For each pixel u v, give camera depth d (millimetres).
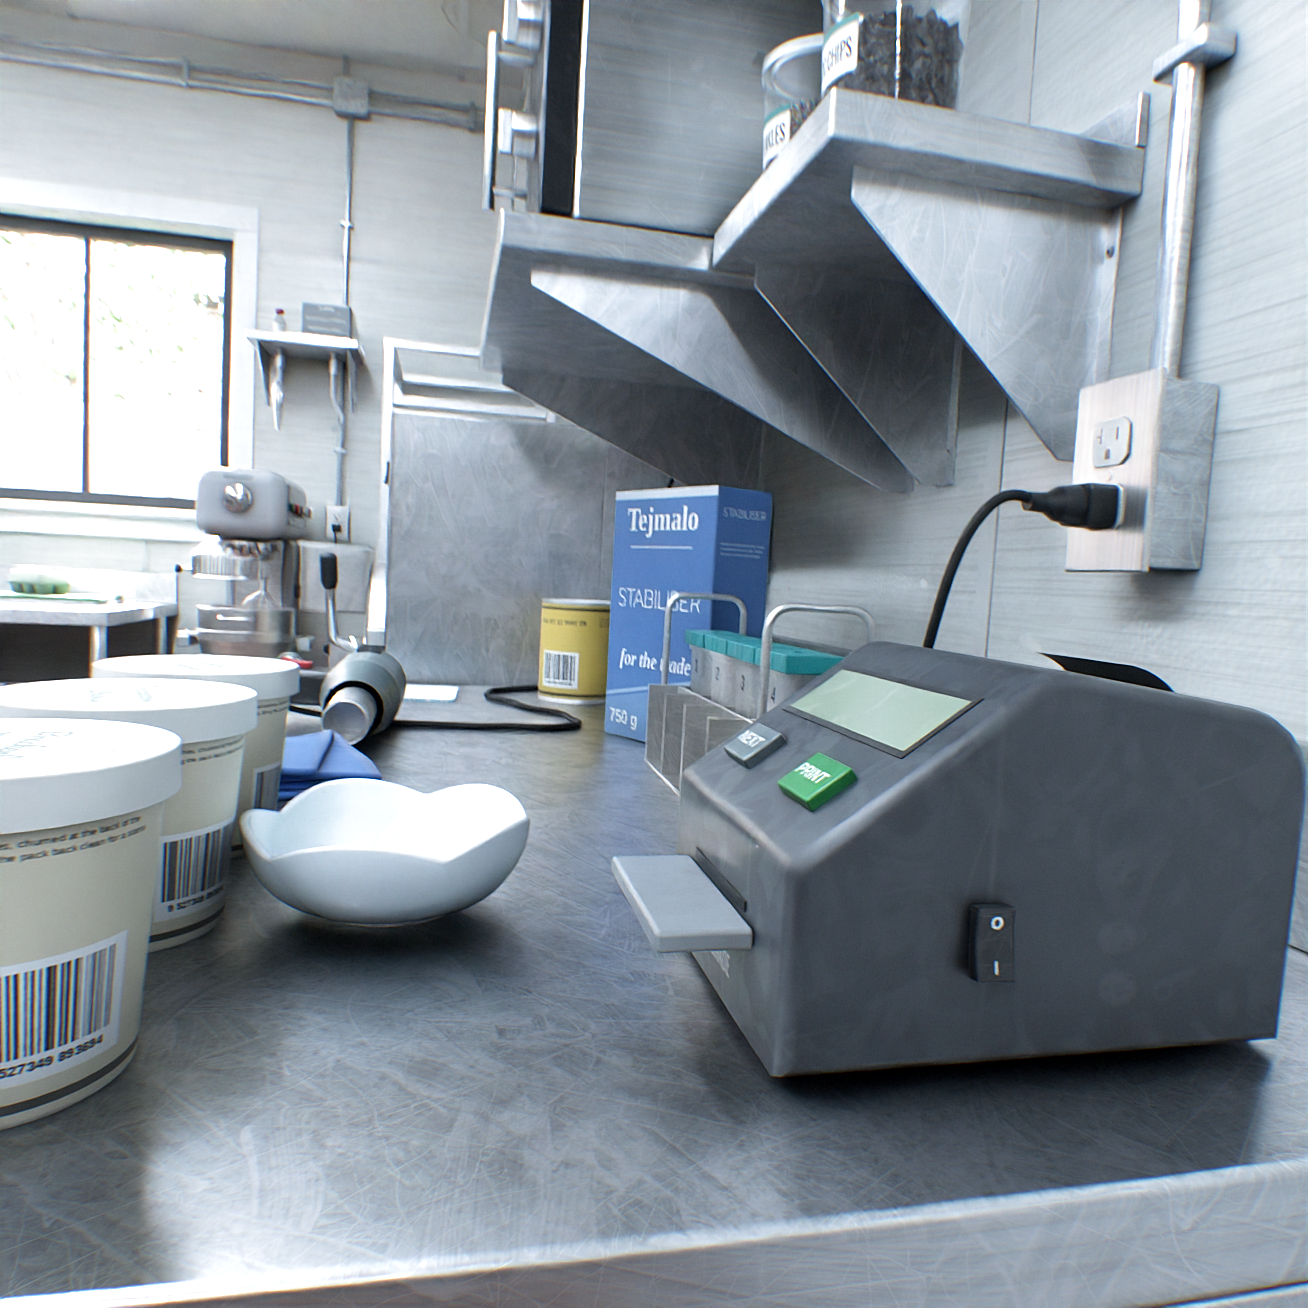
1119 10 635
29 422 6469
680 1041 335
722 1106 294
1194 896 332
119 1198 235
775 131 727
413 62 3140
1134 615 607
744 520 878
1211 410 543
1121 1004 329
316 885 387
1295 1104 313
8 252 6822
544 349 1133
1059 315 637
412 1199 242
